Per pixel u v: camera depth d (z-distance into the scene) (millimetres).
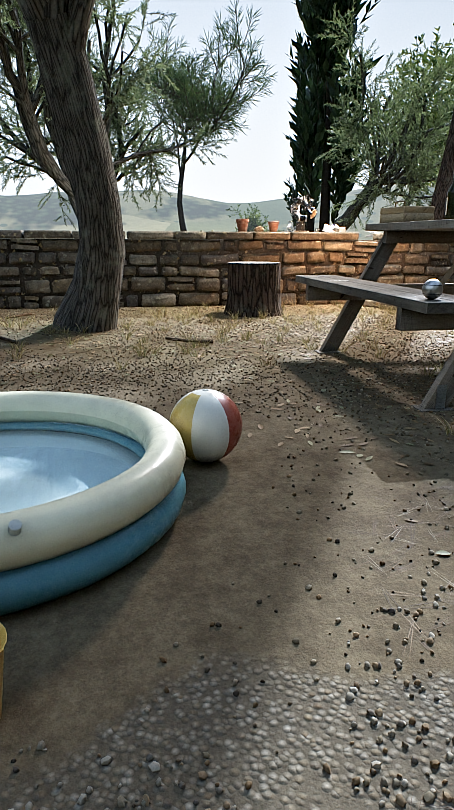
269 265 5039
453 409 2330
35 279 5597
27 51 8599
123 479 1183
